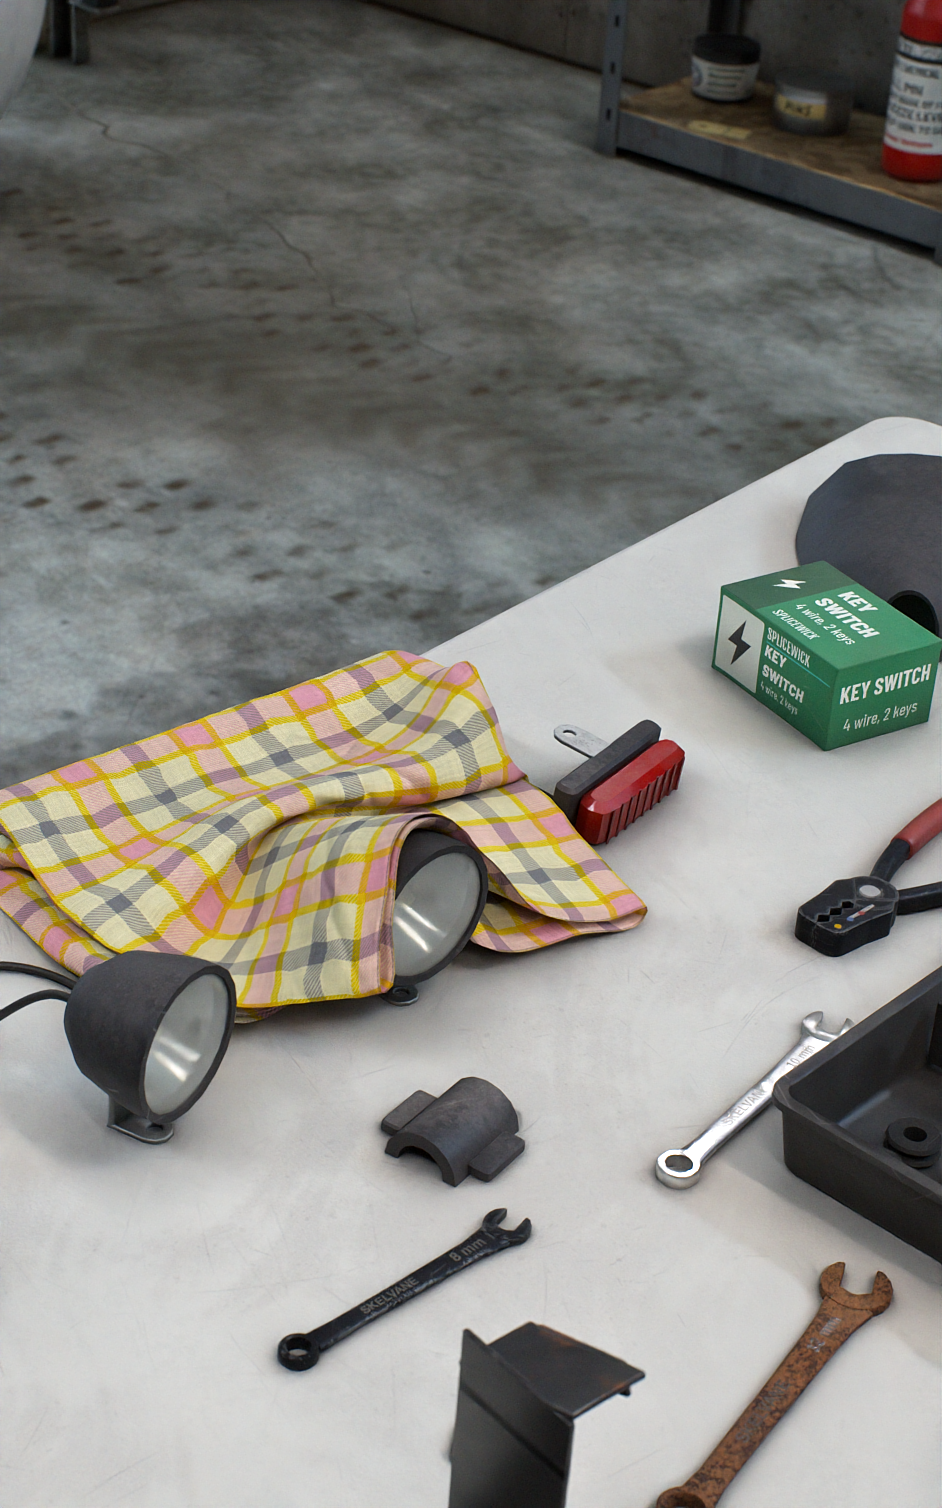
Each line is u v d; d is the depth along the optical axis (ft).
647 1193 3.603
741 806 4.447
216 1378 3.263
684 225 13.729
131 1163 3.588
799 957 4.091
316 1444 3.182
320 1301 3.388
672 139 14.253
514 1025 3.899
